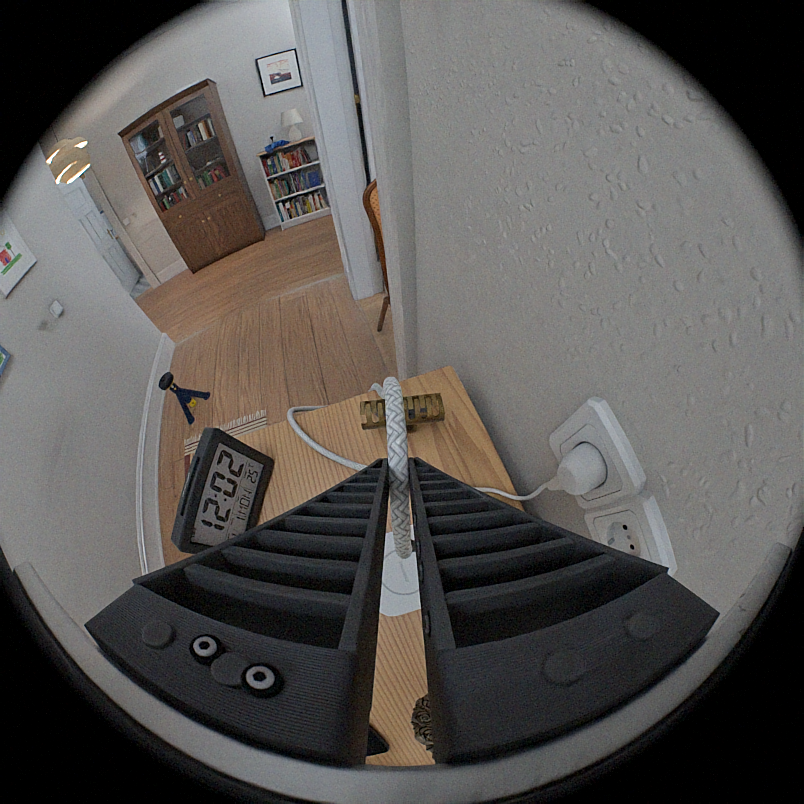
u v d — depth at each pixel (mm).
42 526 275
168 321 1917
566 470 158
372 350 1479
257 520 272
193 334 1745
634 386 116
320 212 2481
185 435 1299
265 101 1266
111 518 701
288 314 1701
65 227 448
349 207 1143
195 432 1305
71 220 477
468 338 338
